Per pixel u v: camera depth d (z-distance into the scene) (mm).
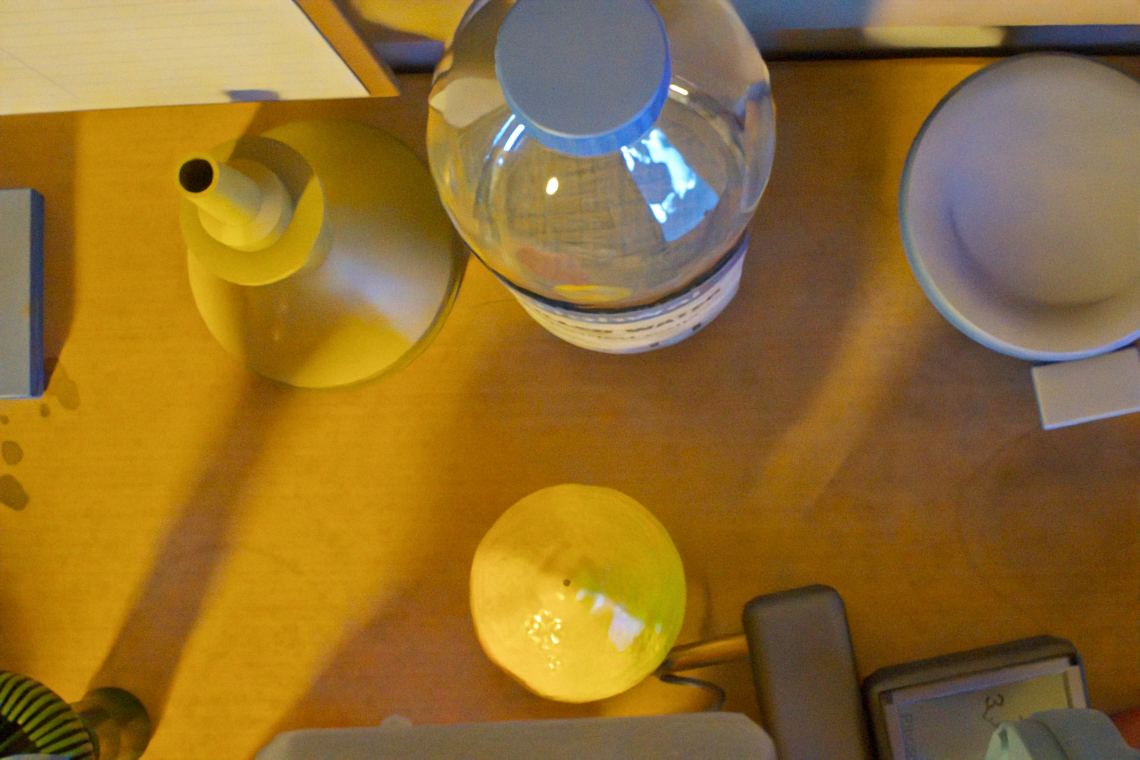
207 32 383
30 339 581
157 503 589
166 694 586
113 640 588
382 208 559
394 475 585
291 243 486
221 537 587
